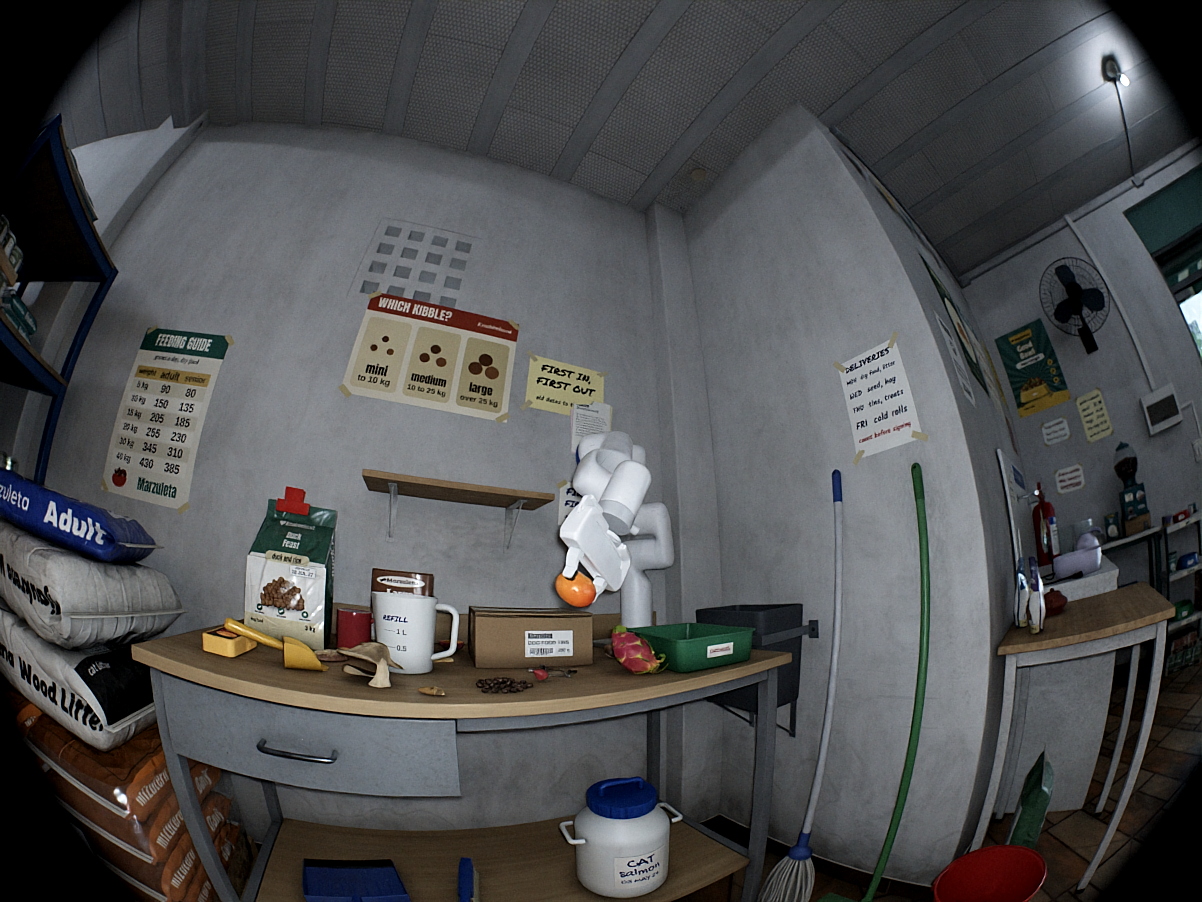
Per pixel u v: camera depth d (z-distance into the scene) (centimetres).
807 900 50.5
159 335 73.0
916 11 63.1
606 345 162.2
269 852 35.7
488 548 116.9
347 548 96.1
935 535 77.5
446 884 51.1
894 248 94.2
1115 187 75.0
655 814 68.1
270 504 75.1
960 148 123.3
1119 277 95.5
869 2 69.1
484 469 123.6
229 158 93.4
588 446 105.4
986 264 195.7
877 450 96.4
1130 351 96.6
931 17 62.2
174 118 60.6
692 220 195.3
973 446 77.6
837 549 97.5
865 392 101.4
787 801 89.8
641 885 54.8
